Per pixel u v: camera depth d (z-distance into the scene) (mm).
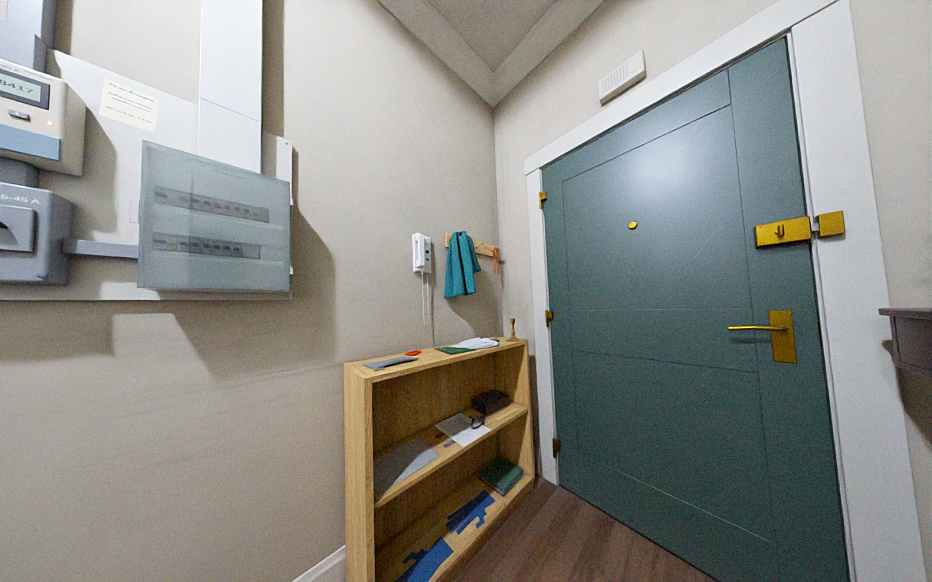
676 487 859
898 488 543
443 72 1280
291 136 767
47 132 431
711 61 776
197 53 629
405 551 835
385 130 1010
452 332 1207
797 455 657
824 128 618
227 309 638
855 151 585
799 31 648
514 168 1449
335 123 866
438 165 1212
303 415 742
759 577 708
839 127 601
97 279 493
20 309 444
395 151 1038
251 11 674
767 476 700
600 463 1058
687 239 839
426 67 1196
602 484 1051
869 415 570
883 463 556
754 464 719
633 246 966
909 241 541
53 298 458
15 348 438
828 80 614
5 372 431
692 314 825
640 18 946
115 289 508
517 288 1427
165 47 590
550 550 893
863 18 584
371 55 986
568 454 1175
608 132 1037
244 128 647
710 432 792
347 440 770
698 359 813
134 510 517
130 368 525
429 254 1109
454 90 1333
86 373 487
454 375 1159
